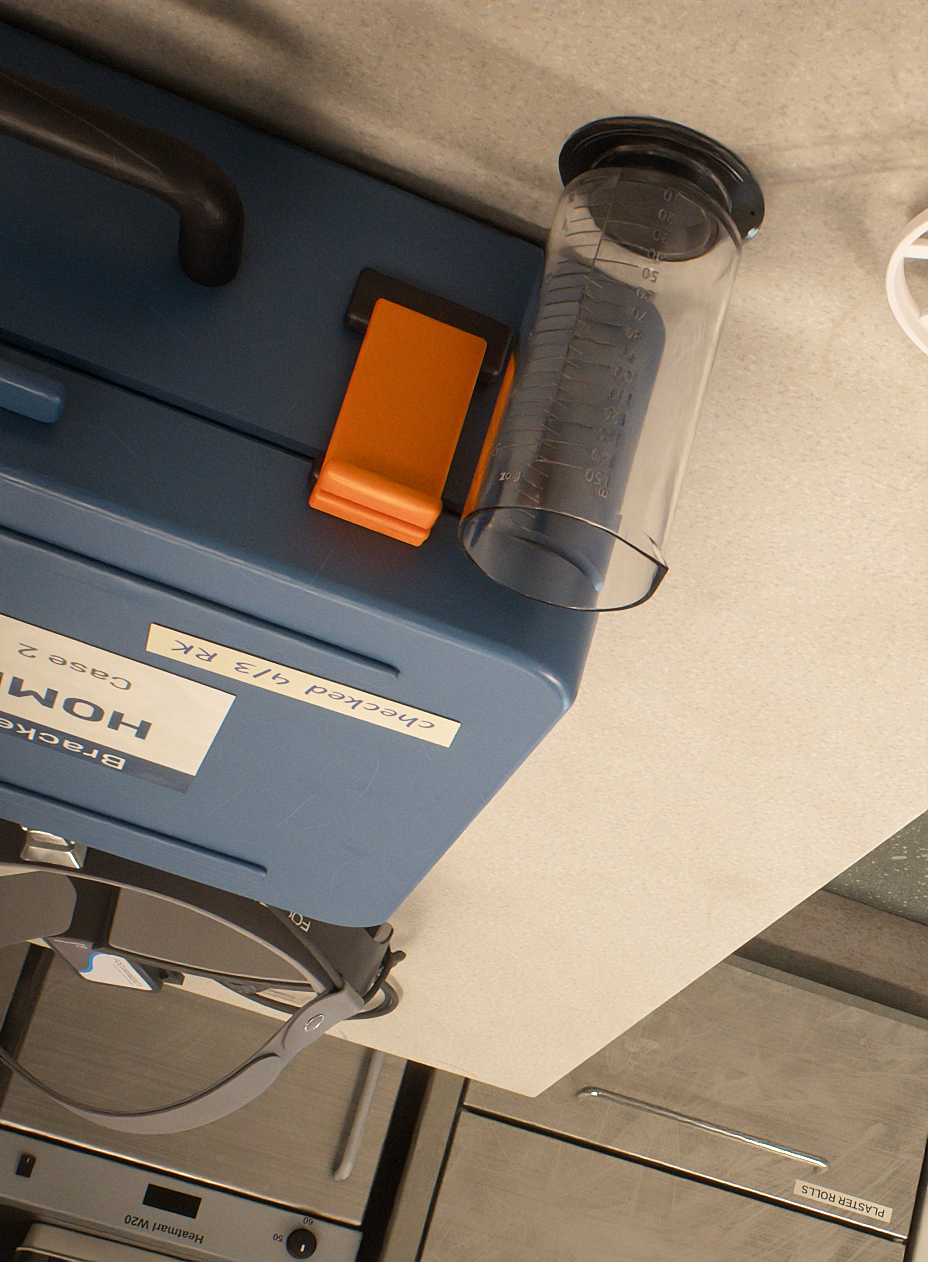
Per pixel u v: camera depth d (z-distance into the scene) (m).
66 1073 2.865
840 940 3.327
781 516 0.824
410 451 0.655
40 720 0.764
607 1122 3.059
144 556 0.650
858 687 0.926
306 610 0.660
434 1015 1.392
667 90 0.641
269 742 0.747
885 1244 3.158
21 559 0.659
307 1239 2.899
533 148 0.673
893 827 1.037
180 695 0.726
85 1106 1.111
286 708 0.721
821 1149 3.160
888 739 0.962
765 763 1.003
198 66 0.669
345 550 0.654
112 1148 2.861
